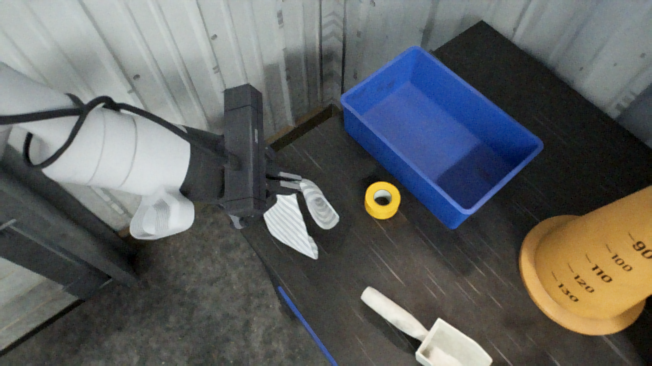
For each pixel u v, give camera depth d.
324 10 1.339
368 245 0.669
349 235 0.677
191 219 0.389
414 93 0.795
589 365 0.589
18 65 0.897
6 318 1.358
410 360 0.595
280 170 0.534
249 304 1.566
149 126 0.394
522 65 0.827
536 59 0.879
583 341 0.603
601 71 0.780
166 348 1.502
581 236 0.550
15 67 0.896
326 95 1.710
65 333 1.528
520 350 0.599
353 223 0.686
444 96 0.752
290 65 1.466
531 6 0.799
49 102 0.332
